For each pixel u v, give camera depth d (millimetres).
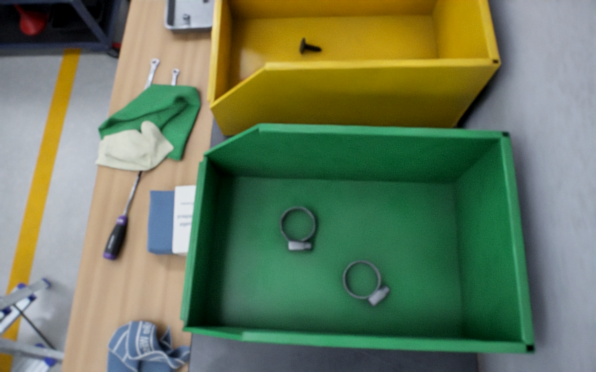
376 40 470
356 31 475
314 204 410
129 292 948
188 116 1082
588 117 233
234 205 413
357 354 368
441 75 331
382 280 384
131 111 1066
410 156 347
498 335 296
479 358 380
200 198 356
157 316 929
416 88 351
